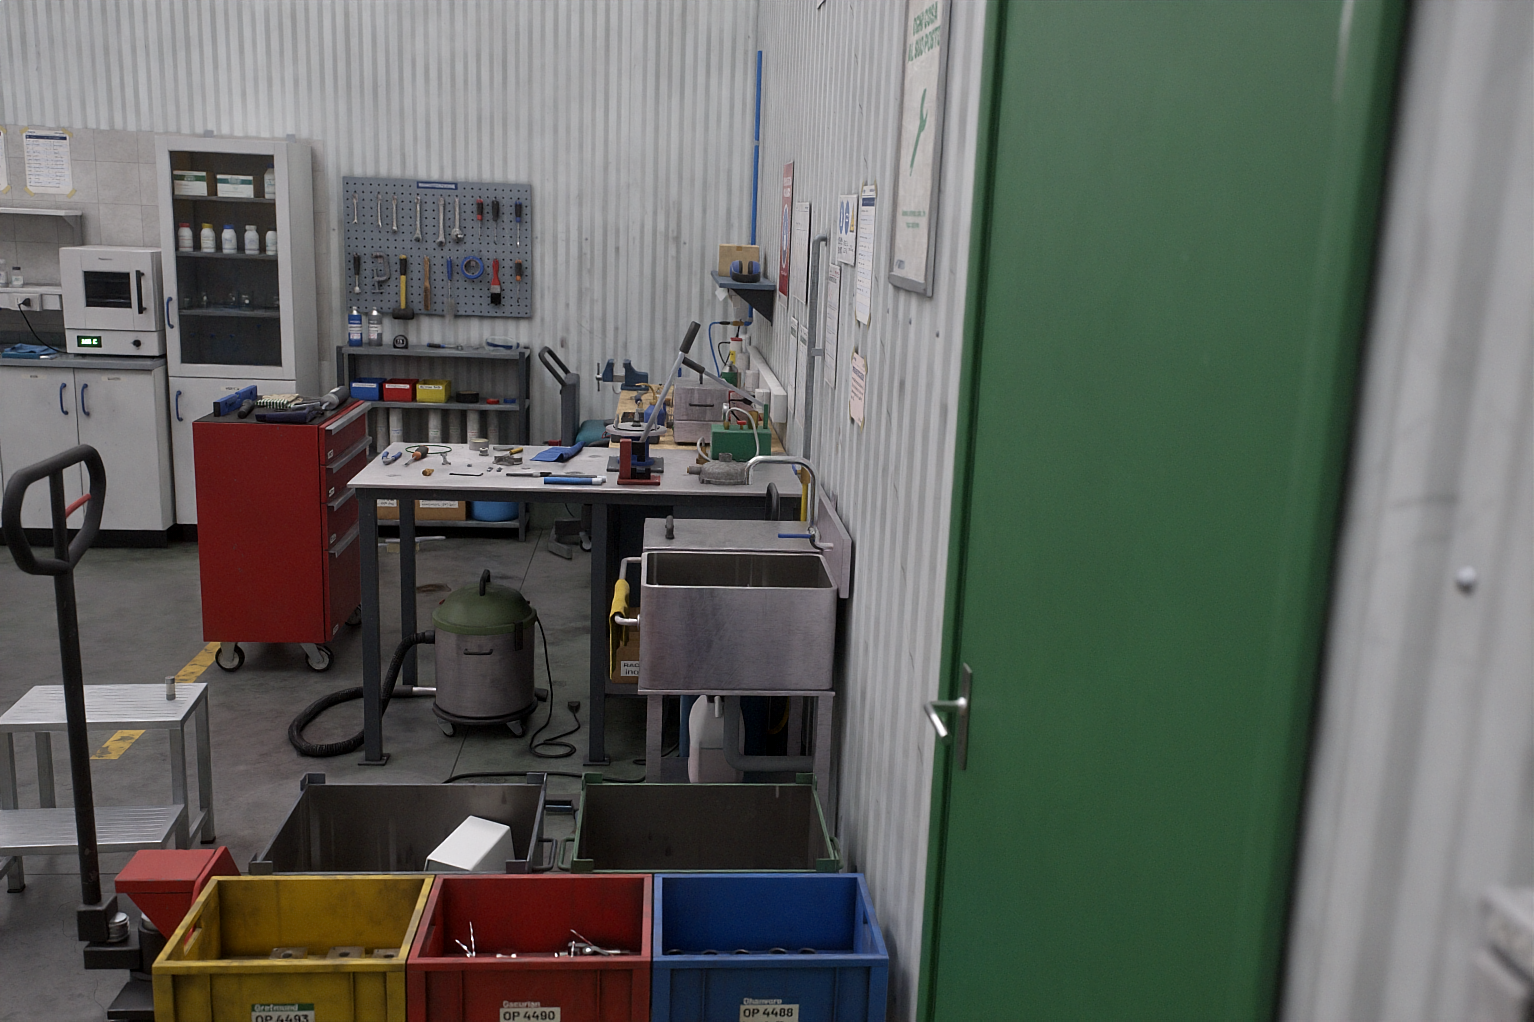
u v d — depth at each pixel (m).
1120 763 1.305
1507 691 0.716
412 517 4.604
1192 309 1.152
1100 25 1.414
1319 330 0.897
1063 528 1.502
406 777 4.051
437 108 6.670
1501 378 0.738
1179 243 1.185
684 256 6.921
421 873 2.580
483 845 2.845
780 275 5.063
